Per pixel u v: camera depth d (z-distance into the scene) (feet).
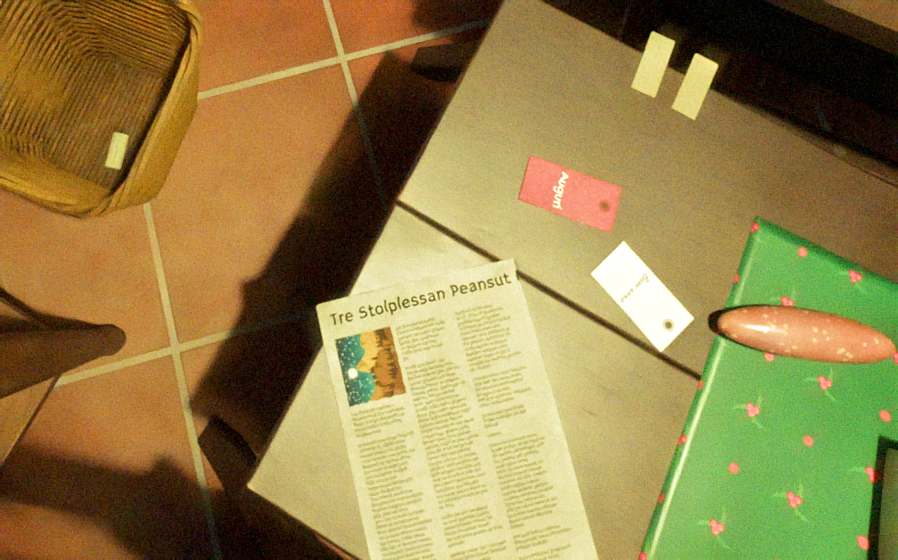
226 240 3.495
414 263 1.947
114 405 3.303
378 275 1.939
